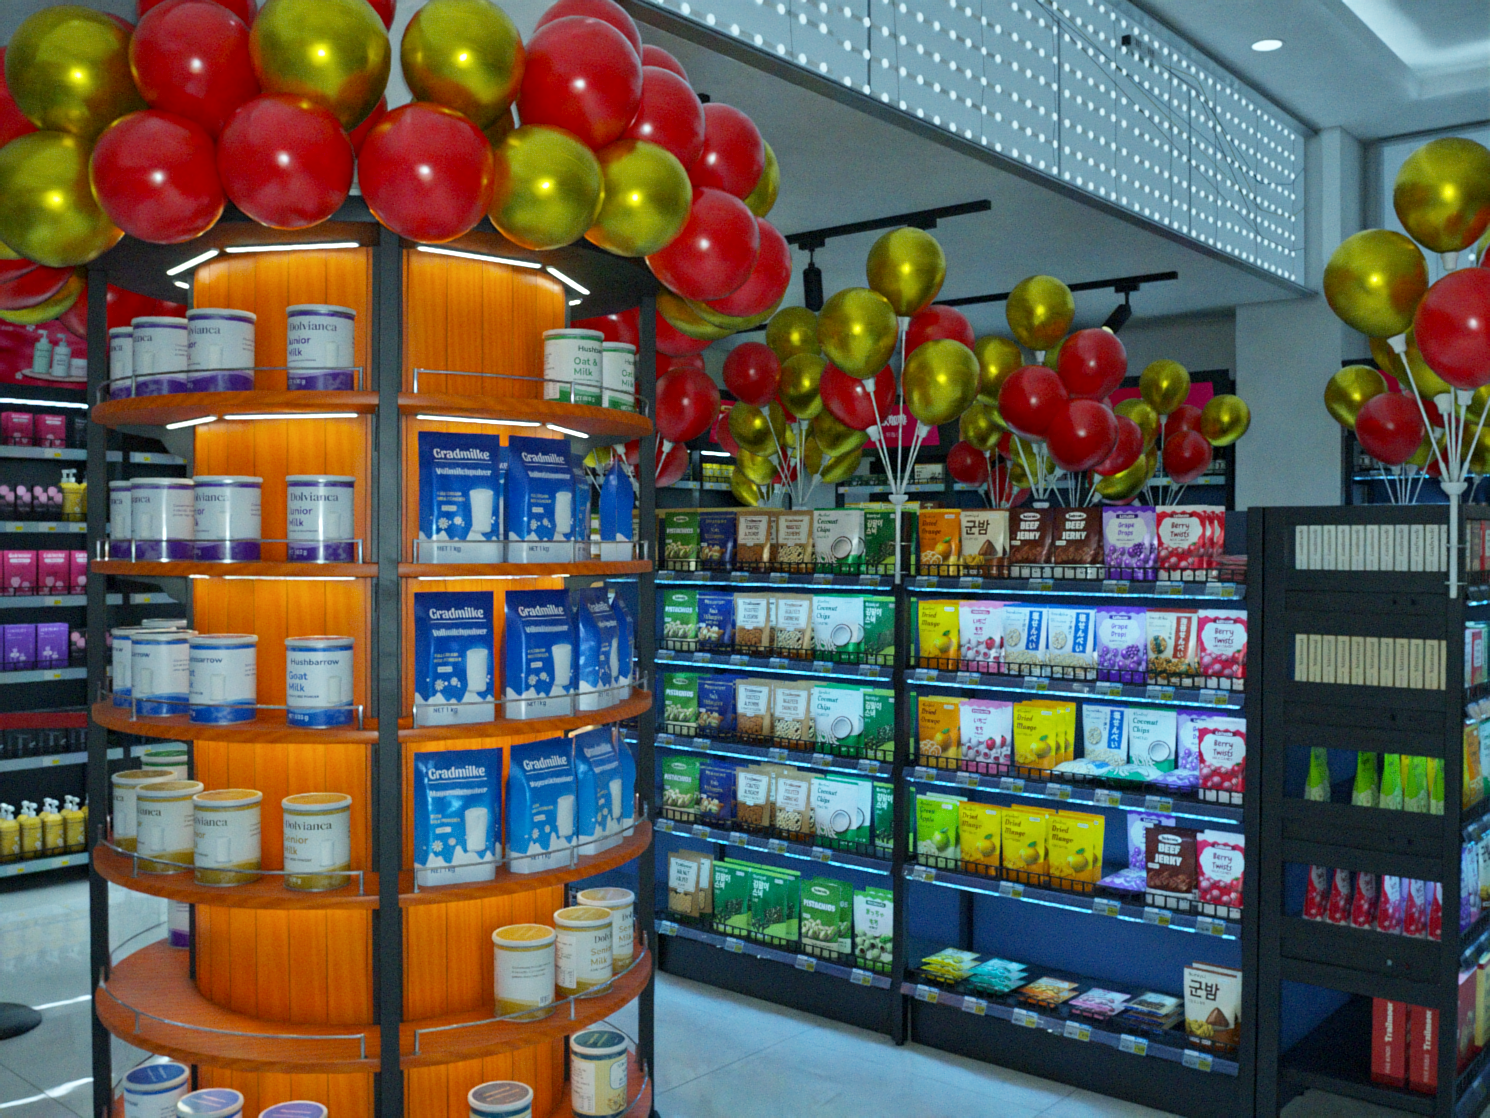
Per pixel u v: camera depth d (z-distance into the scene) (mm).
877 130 4324
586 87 2431
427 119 2255
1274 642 3138
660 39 3541
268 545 2745
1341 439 7057
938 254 3711
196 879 2613
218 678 2593
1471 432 5055
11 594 5426
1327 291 2920
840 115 4173
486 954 2852
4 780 5721
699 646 4351
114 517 2834
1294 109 6794
